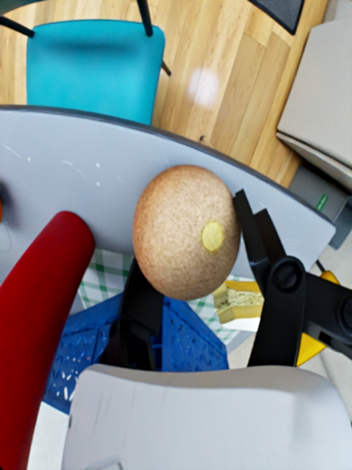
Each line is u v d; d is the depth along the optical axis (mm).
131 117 303
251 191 128
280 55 534
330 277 408
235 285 180
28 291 63
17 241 132
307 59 462
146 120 323
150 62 250
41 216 120
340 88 326
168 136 103
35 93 222
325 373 596
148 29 196
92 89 254
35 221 122
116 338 72
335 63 326
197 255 65
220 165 115
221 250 70
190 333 182
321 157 464
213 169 117
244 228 60
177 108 678
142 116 309
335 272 735
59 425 236
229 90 642
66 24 175
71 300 96
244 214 62
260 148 800
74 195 115
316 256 187
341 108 335
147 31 202
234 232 75
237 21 464
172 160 111
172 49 532
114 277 169
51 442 193
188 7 431
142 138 100
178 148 107
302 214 145
